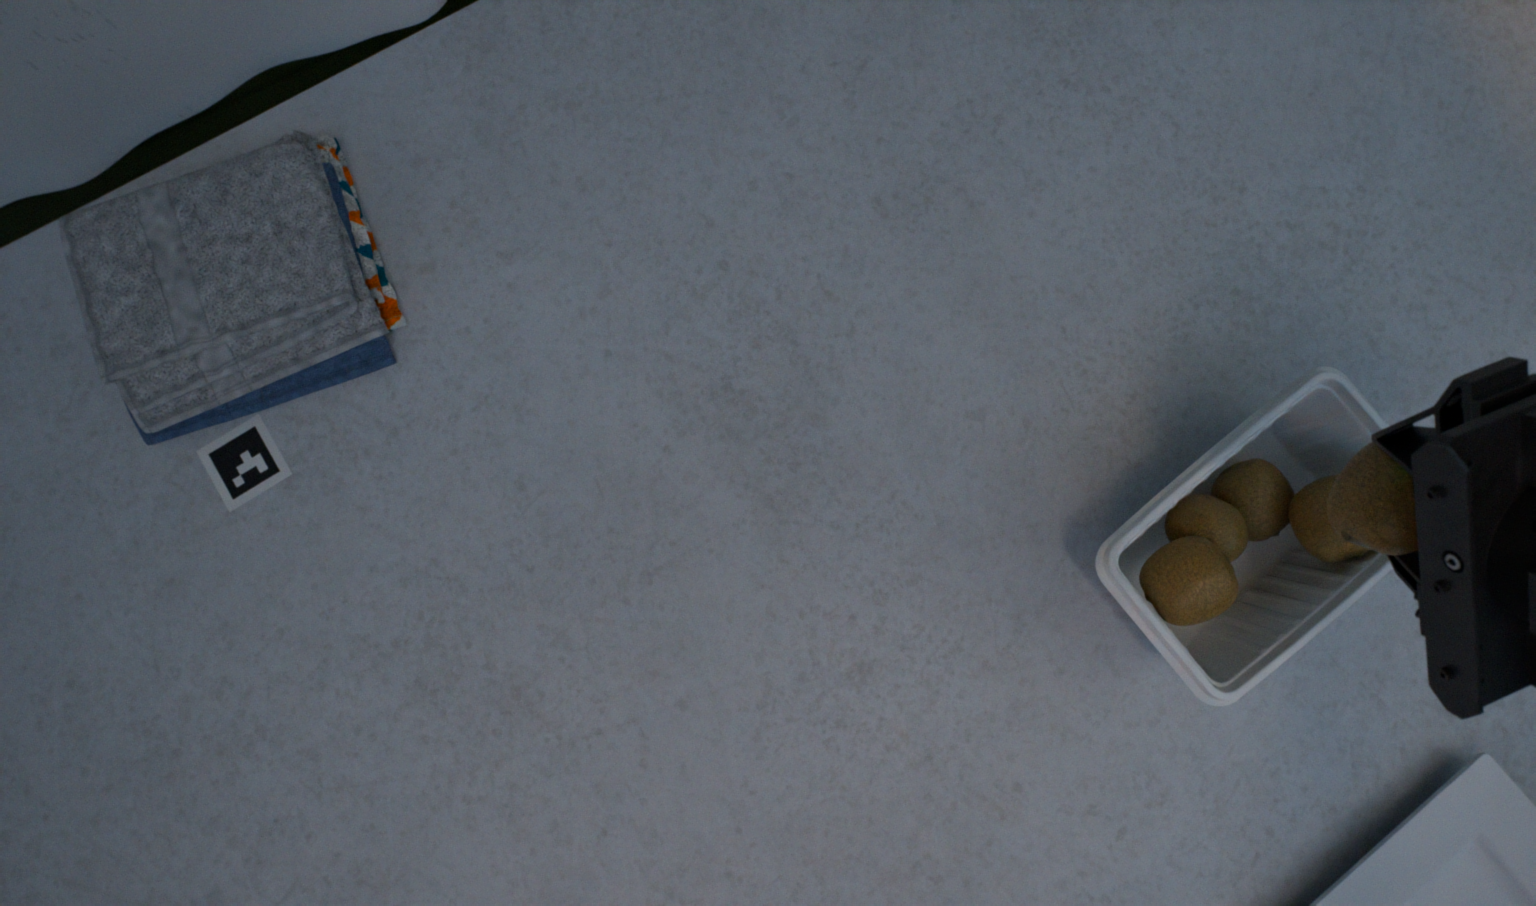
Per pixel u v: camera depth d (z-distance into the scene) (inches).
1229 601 19.72
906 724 22.67
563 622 22.94
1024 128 24.40
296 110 24.46
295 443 23.44
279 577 23.06
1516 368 12.53
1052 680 22.79
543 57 24.63
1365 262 23.99
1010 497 23.30
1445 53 24.65
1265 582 22.72
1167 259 24.00
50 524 23.21
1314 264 23.99
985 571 23.09
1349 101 24.50
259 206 22.46
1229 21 24.75
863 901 22.19
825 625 22.94
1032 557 23.13
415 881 22.23
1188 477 20.32
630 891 22.21
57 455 23.41
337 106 24.47
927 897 22.20
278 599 23.00
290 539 23.17
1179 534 21.12
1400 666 22.82
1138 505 23.28
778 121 24.42
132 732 22.63
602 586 23.04
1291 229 24.09
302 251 22.32
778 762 22.56
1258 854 22.31
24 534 23.18
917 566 23.10
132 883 22.22
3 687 22.75
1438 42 24.69
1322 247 24.04
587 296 23.88
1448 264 23.99
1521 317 23.83
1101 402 23.57
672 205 24.16
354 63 40.21
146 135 24.26
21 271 23.95
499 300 23.87
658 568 23.09
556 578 23.06
